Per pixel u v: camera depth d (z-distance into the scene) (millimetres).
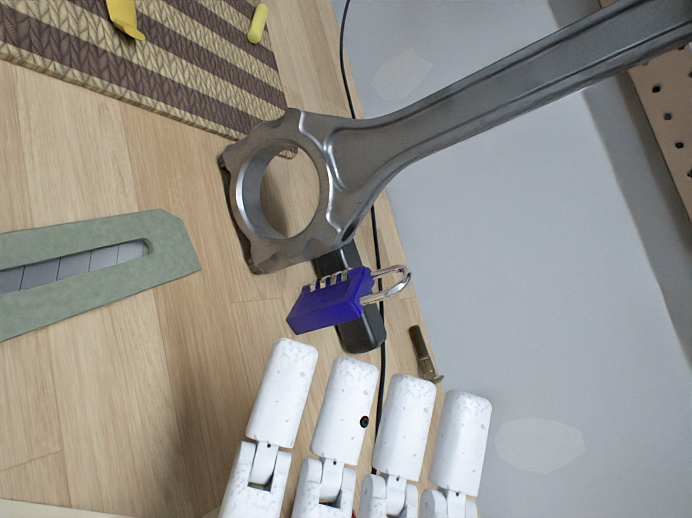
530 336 431
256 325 244
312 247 229
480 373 454
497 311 447
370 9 530
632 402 388
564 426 414
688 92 354
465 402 139
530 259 433
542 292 427
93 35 205
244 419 216
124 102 214
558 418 417
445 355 473
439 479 134
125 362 174
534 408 428
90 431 155
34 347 149
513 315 440
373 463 134
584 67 170
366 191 212
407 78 503
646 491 381
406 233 499
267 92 326
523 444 432
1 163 158
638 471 385
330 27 500
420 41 497
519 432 434
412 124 204
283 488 119
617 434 393
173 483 175
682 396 371
